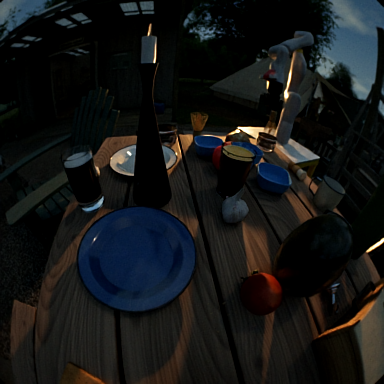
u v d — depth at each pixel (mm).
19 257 760
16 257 748
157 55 3277
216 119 3686
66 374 71
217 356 141
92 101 941
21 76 2295
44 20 989
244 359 134
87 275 199
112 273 223
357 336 62
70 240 255
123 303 179
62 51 2423
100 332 148
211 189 409
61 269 207
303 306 189
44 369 60
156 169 302
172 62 3474
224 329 174
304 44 477
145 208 319
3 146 2391
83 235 249
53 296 166
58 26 1655
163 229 297
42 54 2201
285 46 491
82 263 212
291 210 373
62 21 1558
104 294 183
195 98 6122
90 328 148
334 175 1545
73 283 195
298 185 464
